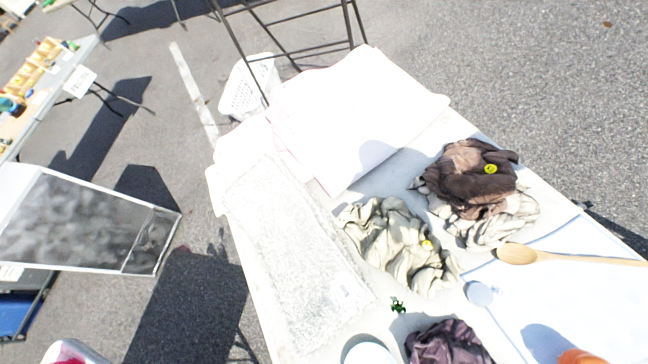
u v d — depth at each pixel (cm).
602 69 128.3
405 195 63.1
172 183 213.4
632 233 99.6
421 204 60.8
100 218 144.2
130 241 160.1
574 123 122.8
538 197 52.8
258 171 69.3
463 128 64.8
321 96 74.5
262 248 65.8
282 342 59.3
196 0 359.7
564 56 137.9
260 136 82.8
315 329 51.3
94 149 287.4
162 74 303.1
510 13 161.7
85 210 137.5
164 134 248.3
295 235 65.0
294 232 64.9
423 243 53.3
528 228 51.3
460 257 53.5
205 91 253.5
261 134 82.8
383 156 66.6
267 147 80.9
